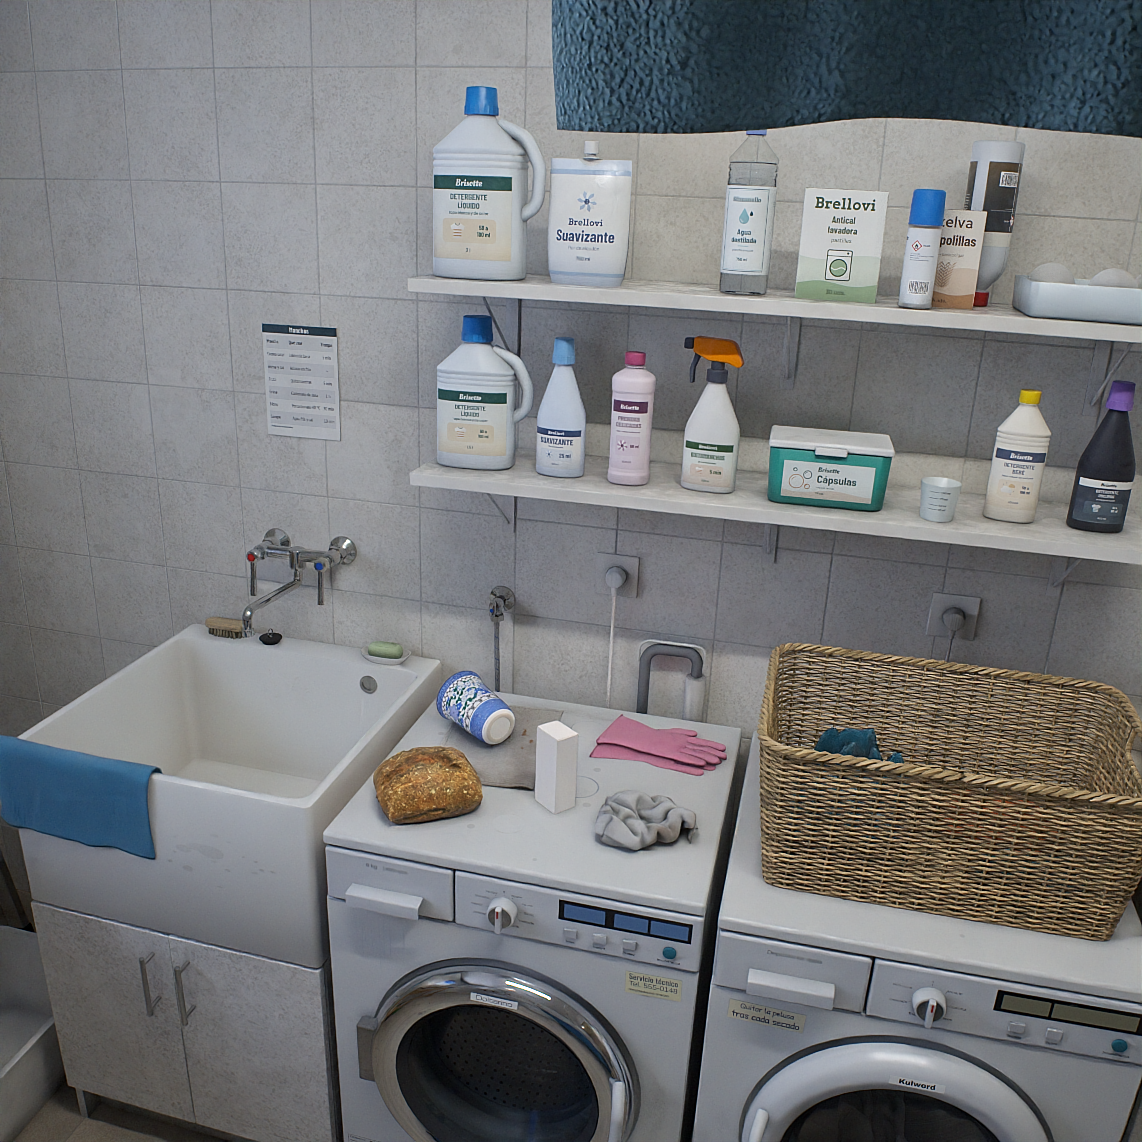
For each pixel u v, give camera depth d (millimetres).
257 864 1659
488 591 2056
